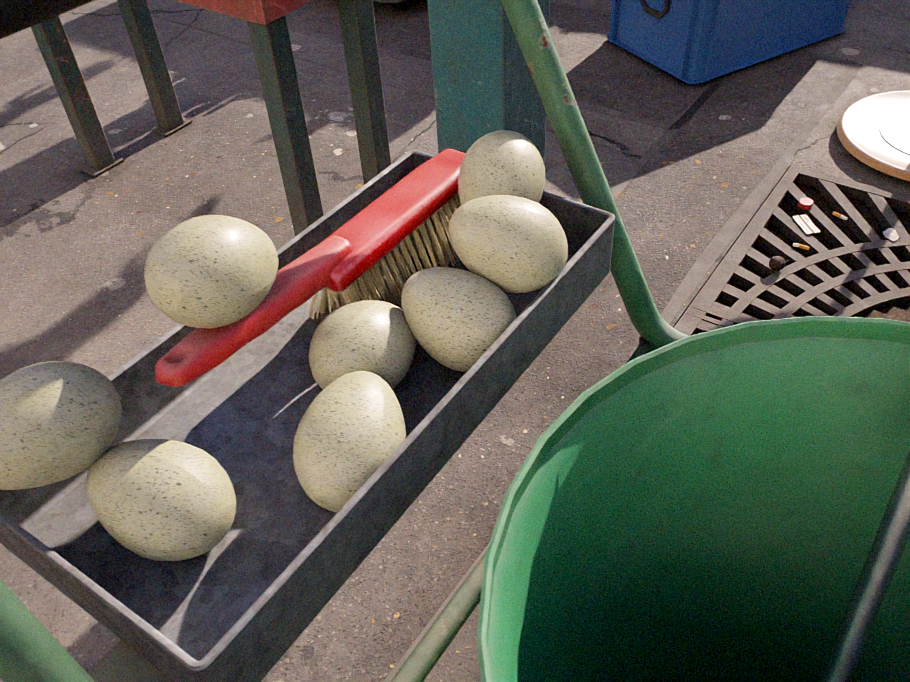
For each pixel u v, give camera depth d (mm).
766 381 509
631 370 471
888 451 534
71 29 2760
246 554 433
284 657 1129
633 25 2384
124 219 1926
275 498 458
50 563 388
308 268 495
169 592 419
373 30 1642
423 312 483
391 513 435
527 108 1368
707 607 669
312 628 1158
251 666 372
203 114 2286
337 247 512
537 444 429
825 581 629
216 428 498
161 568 429
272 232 1861
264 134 2189
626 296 634
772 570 636
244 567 427
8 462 390
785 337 497
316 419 424
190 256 408
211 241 414
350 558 414
